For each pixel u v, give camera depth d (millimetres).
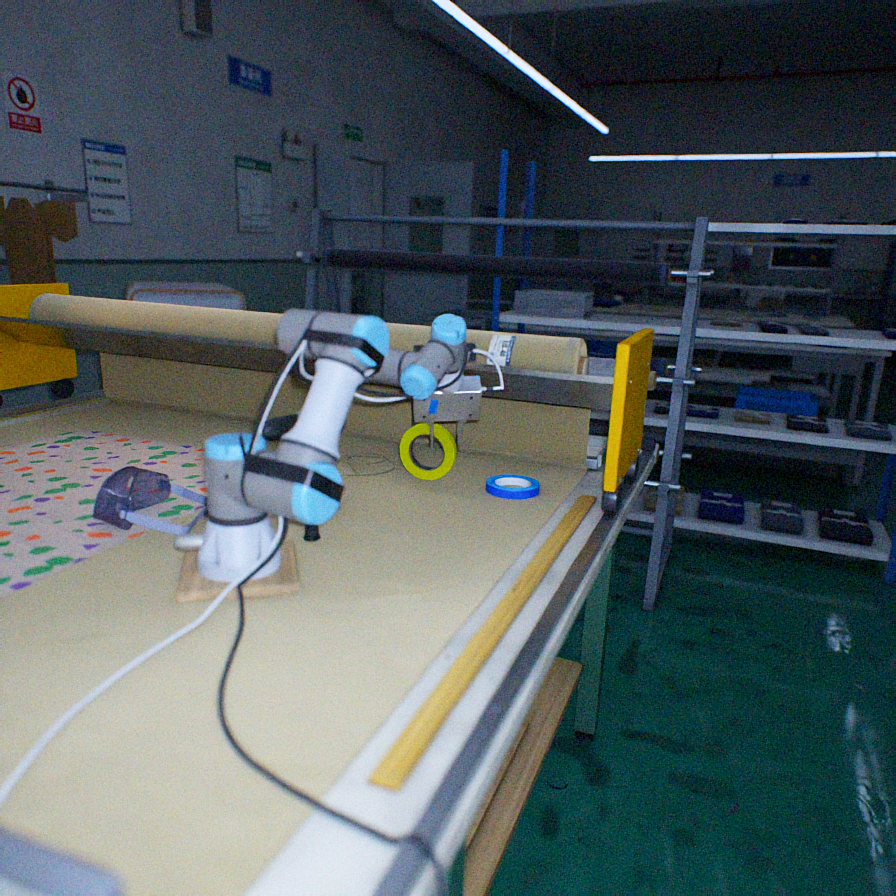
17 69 3816
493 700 872
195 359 1923
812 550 3688
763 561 3530
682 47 9479
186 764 773
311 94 6150
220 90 5165
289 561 1218
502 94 10265
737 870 1766
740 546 3698
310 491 1048
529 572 1246
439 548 1338
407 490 1643
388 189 7474
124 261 4583
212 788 741
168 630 1029
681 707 2374
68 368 2322
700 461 5171
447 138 8767
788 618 2987
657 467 4986
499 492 1620
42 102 3961
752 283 8337
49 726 826
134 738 810
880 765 2154
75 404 2331
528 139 11589
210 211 5222
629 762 2111
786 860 1803
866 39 8965
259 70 5508
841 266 11393
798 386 6963
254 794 735
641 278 2888
